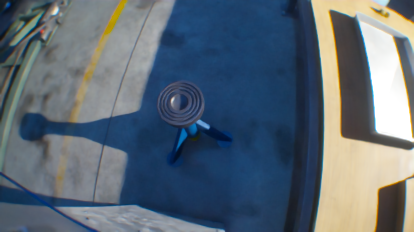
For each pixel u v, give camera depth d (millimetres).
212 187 757
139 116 850
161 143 813
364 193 475
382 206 456
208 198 746
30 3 1257
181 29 972
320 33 634
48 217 235
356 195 477
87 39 1002
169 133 823
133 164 793
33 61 996
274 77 875
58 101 897
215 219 722
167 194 755
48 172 791
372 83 524
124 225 372
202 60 912
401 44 622
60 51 997
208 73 892
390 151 503
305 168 538
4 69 1025
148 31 981
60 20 1044
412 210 396
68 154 814
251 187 750
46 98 908
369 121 532
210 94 863
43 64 982
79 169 793
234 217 721
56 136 842
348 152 514
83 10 1089
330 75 585
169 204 744
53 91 917
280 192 739
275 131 807
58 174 788
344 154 513
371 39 625
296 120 816
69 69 949
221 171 773
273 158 777
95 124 849
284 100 843
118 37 984
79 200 753
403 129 517
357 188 482
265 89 860
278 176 757
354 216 459
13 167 802
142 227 400
